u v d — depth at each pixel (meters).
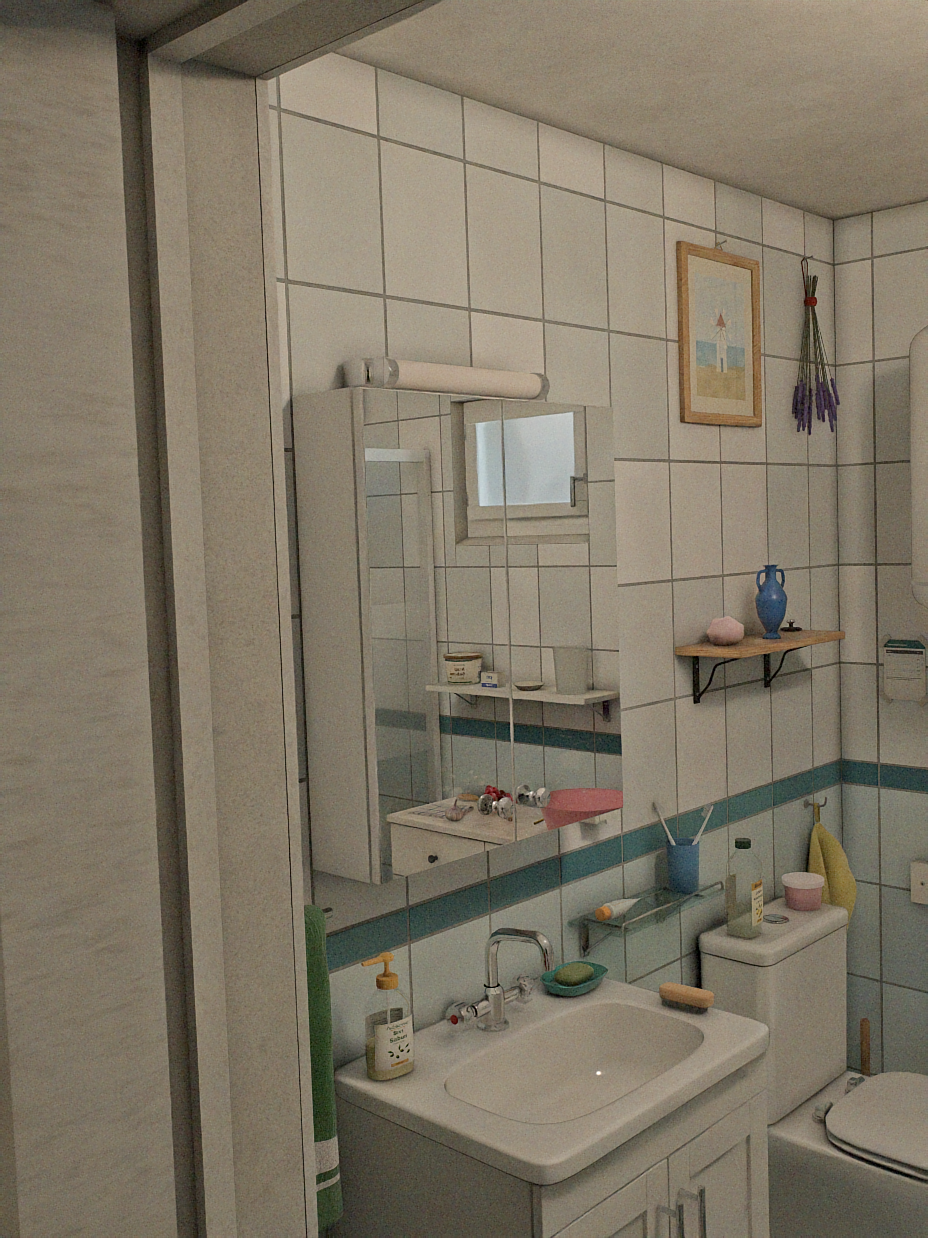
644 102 2.165
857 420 3.066
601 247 2.388
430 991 2.085
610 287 2.411
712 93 2.131
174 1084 0.951
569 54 1.932
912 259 2.943
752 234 2.794
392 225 1.987
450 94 2.077
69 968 0.828
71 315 0.821
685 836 2.643
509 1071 2.008
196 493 0.941
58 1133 0.824
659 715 2.563
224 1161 0.972
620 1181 1.748
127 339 0.854
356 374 1.889
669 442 2.571
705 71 2.026
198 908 0.950
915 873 3.020
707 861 2.708
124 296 0.851
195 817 0.946
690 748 2.650
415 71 1.981
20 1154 0.804
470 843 1.922
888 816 3.084
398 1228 1.823
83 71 0.825
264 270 0.999
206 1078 0.959
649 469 2.520
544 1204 1.625
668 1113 1.799
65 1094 0.828
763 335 2.838
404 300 2.011
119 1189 0.861
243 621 0.990
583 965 2.243
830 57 1.984
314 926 1.778
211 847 0.958
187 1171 0.962
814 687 3.049
